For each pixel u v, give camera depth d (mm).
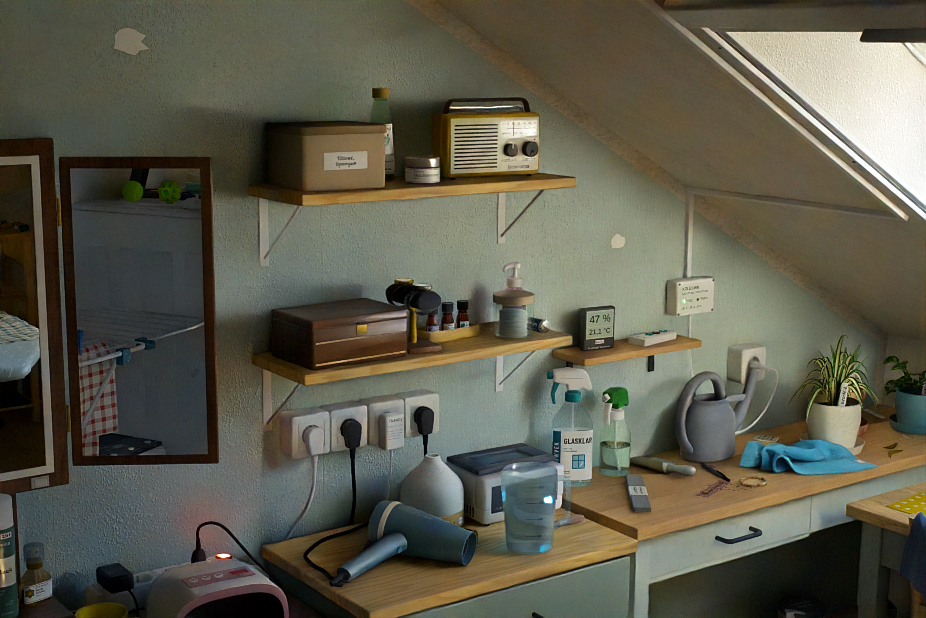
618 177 3023
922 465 3279
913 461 3203
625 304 3094
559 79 2812
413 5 2652
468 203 2801
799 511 3039
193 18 2400
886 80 2564
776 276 3369
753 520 2955
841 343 3234
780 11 2027
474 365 2874
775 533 3003
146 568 2512
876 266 3108
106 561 2464
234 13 2442
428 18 2677
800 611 3244
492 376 2906
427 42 2684
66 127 2301
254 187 2487
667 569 2824
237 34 2452
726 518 2904
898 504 3017
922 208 2653
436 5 2683
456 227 2793
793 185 2814
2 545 2167
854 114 2527
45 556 2396
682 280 3150
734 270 3280
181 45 2395
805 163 2655
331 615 2443
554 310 2977
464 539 2494
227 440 2567
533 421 2991
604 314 2979
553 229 2940
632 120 2862
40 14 2247
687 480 3017
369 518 2781
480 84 2772
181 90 2407
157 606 2305
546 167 2903
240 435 2581
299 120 2550
